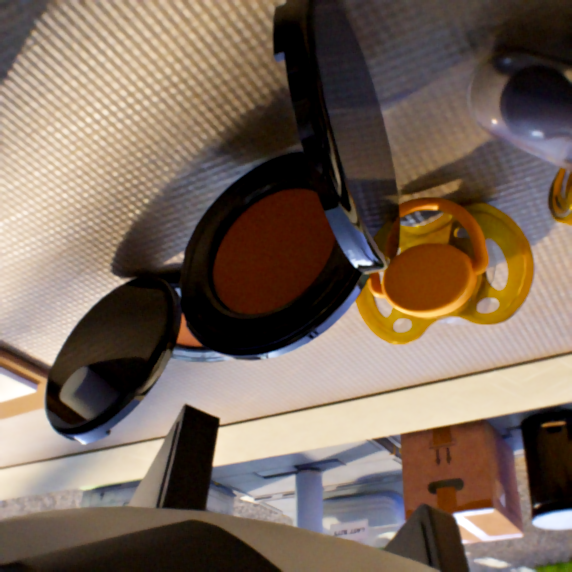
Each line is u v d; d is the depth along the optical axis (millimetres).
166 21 164
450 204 206
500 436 1879
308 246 181
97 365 231
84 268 252
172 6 161
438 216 223
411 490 1771
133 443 399
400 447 1972
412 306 206
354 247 134
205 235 200
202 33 167
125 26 165
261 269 186
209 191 216
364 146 147
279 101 185
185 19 164
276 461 2091
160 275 255
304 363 311
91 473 444
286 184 194
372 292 215
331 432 375
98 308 253
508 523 1764
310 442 388
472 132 192
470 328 282
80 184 214
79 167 208
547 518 1659
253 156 202
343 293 166
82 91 183
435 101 183
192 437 74
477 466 1718
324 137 123
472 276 201
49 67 176
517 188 211
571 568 4956
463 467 1733
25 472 448
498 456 1794
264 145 199
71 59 174
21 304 274
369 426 366
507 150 197
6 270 255
